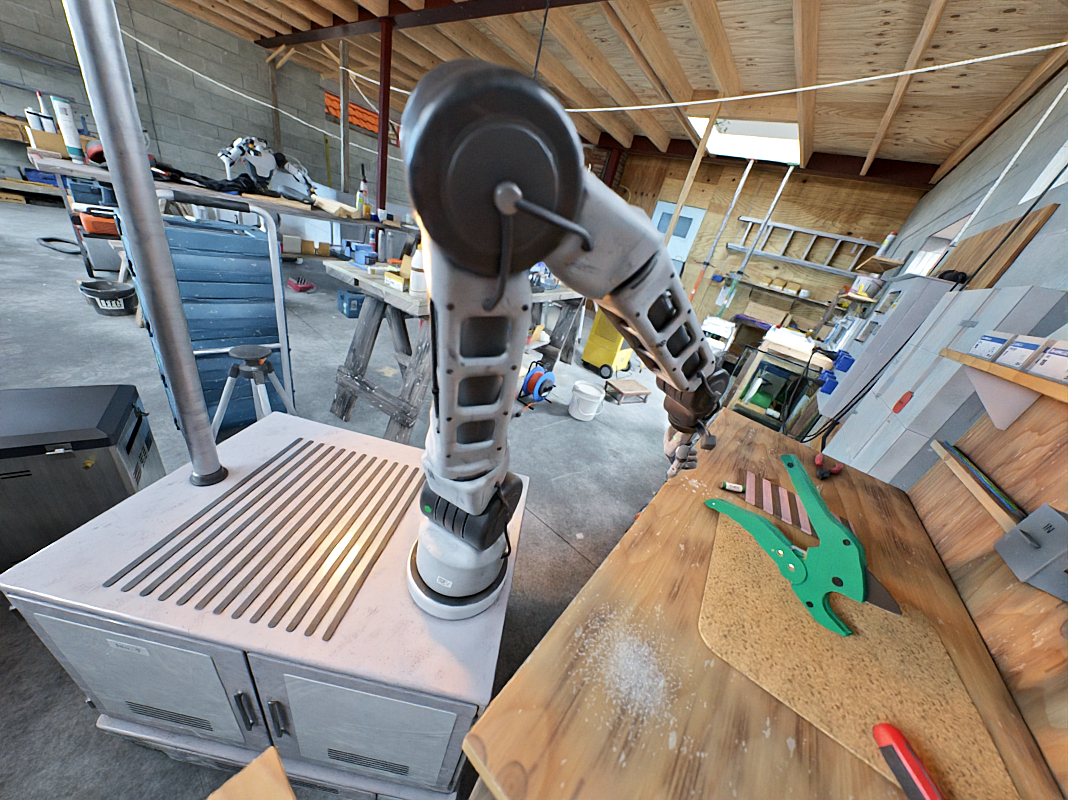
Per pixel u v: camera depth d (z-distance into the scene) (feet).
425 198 0.626
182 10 14.534
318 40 14.017
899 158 11.708
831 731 1.126
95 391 3.310
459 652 1.743
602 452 7.571
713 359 1.466
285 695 1.743
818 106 10.060
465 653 1.746
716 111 9.703
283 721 1.899
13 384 5.078
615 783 0.894
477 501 1.476
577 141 0.643
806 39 6.937
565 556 4.870
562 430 7.983
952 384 2.797
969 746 1.190
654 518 1.863
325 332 9.469
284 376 4.761
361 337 6.114
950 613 1.778
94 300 7.188
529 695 1.018
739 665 1.248
